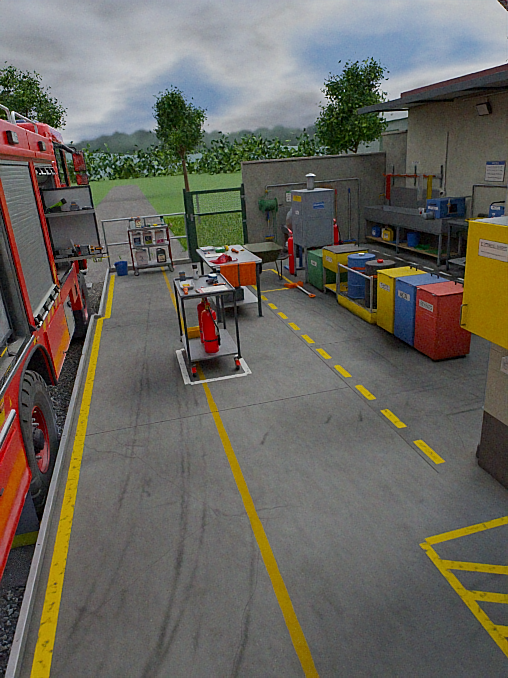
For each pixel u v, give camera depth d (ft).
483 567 8.011
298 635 7.111
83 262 26.676
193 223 33.963
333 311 21.778
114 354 18.624
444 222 27.586
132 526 9.557
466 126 27.034
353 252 22.431
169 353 18.313
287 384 15.090
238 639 7.118
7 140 13.030
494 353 9.583
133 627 7.425
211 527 9.380
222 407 13.971
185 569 8.440
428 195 30.493
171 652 6.995
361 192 36.408
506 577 7.792
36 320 13.071
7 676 6.604
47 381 14.385
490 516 9.109
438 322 15.274
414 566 8.145
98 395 15.299
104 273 41.770
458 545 8.503
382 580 7.925
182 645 7.088
